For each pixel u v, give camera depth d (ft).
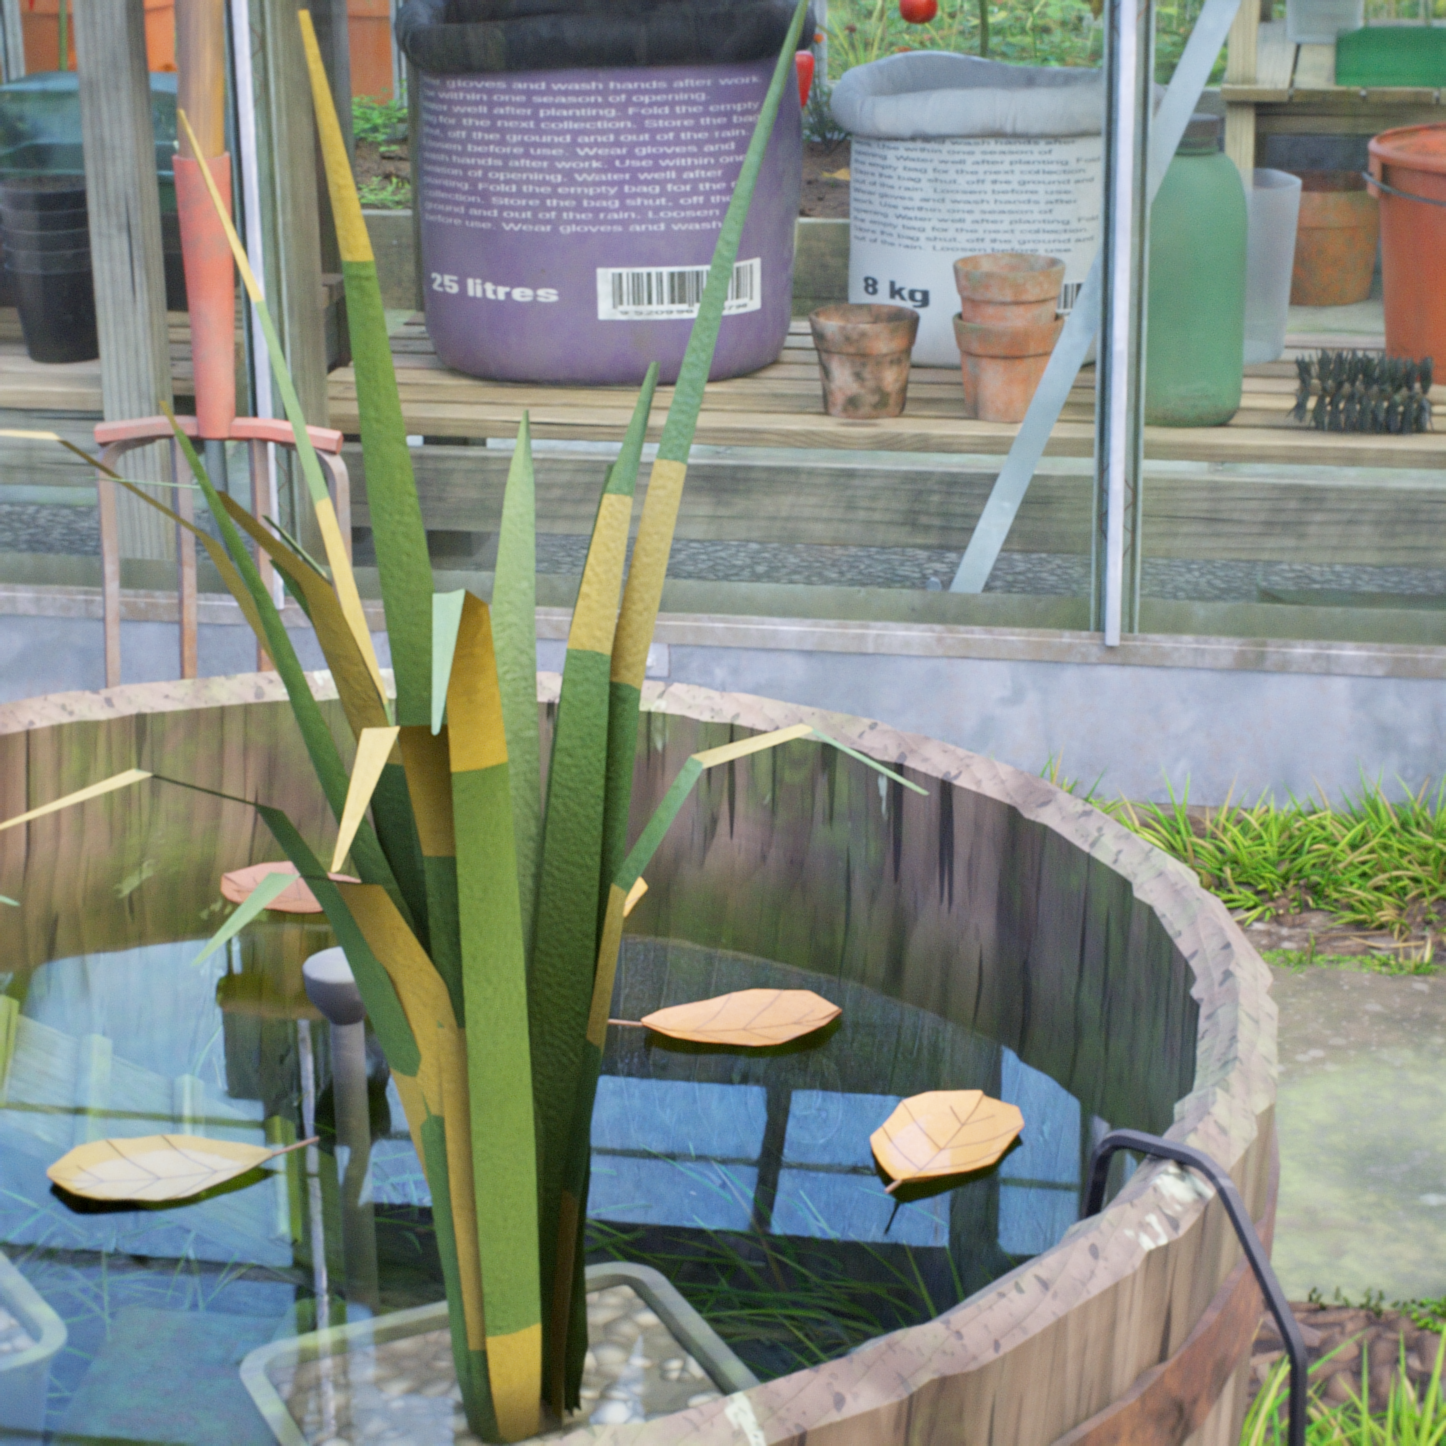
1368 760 7.664
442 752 2.601
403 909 2.706
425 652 2.615
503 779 2.597
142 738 4.199
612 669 2.758
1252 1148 2.965
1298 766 7.703
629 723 2.754
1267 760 7.713
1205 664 7.658
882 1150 3.299
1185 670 7.680
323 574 2.724
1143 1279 2.766
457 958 2.710
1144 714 7.735
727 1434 2.471
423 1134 2.808
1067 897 3.719
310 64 2.388
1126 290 7.388
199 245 7.392
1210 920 3.398
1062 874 3.726
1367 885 7.194
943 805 3.911
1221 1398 3.031
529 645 2.802
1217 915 3.431
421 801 2.630
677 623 7.887
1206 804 7.779
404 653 2.617
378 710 2.651
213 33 7.293
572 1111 2.864
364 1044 3.568
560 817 2.802
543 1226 2.912
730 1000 3.667
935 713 7.839
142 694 4.207
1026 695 7.778
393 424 2.527
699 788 4.157
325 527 2.781
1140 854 3.604
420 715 2.640
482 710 2.536
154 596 8.141
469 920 2.652
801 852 4.100
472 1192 2.806
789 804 4.092
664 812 2.731
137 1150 3.326
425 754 2.597
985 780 3.866
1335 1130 6.097
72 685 8.273
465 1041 2.745
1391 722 7.622
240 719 4.226
